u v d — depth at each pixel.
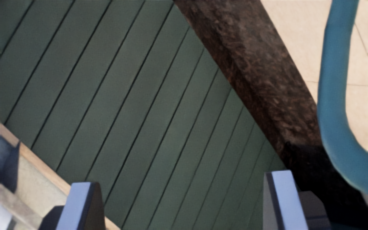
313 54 1.838
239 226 2.257
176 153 1.933
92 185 0.130
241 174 2.239
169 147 1.904
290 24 1.772
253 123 2.277
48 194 1.552
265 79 2.141
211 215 2.109
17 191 1.472
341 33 0.427
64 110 1.561
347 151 0.382
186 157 1.975
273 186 0.124
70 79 1.570
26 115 1.465
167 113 1.885
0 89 1.398
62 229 0.115
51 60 1.515
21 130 1.456
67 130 1.574
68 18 1.547
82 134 1.617
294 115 2.250
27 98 1.464
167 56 1.865
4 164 1.430
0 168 1.427
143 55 1.781
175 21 1.882
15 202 1.293
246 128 2.241
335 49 0.423
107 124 1.687
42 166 1.511
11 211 1.286
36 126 1.493
